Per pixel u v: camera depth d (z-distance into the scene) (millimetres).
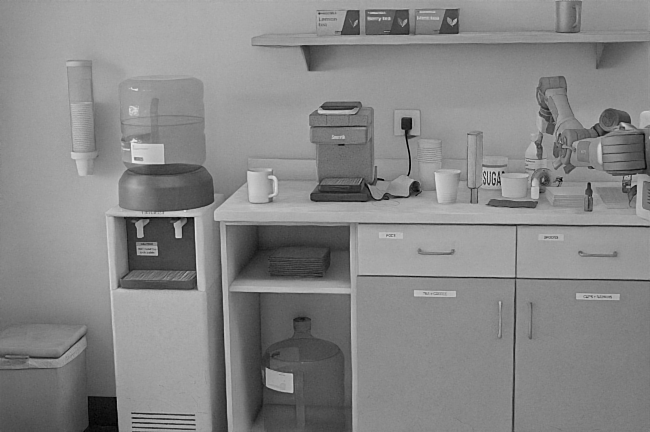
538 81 3626
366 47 3675
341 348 3884
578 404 3290
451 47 3640
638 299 3205
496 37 3419
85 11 3770
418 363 3327
